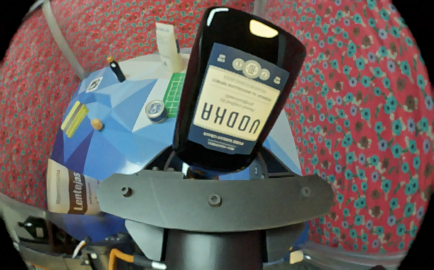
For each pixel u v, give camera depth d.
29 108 0.215
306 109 0.320
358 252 0.088
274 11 0.342
